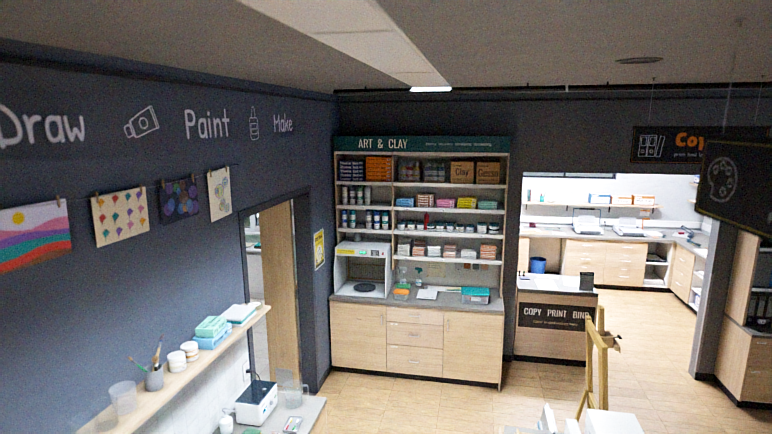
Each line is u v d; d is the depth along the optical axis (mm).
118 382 2002
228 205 2792
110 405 1927
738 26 1235
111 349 1956
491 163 4473
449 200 4659
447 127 4747
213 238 2681
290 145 3716
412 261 5124
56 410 1707
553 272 7924
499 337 4493
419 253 4842
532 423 4134
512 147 4662
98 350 1888
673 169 4411
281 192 3582
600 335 2788
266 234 4343
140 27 1314
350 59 2017
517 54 1884
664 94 4284
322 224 4562
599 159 4523
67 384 1749
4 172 1485
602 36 1485
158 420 2221
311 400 3008
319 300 4564
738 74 2763
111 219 1896
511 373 4951
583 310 4891
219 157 2709
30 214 1548
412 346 4704
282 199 3586
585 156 4543
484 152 4417
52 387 1687
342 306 4762
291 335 4529
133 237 2055
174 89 2289
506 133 4644
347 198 4875
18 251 1516
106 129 1883
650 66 2329
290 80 3047
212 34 1424
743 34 1460
